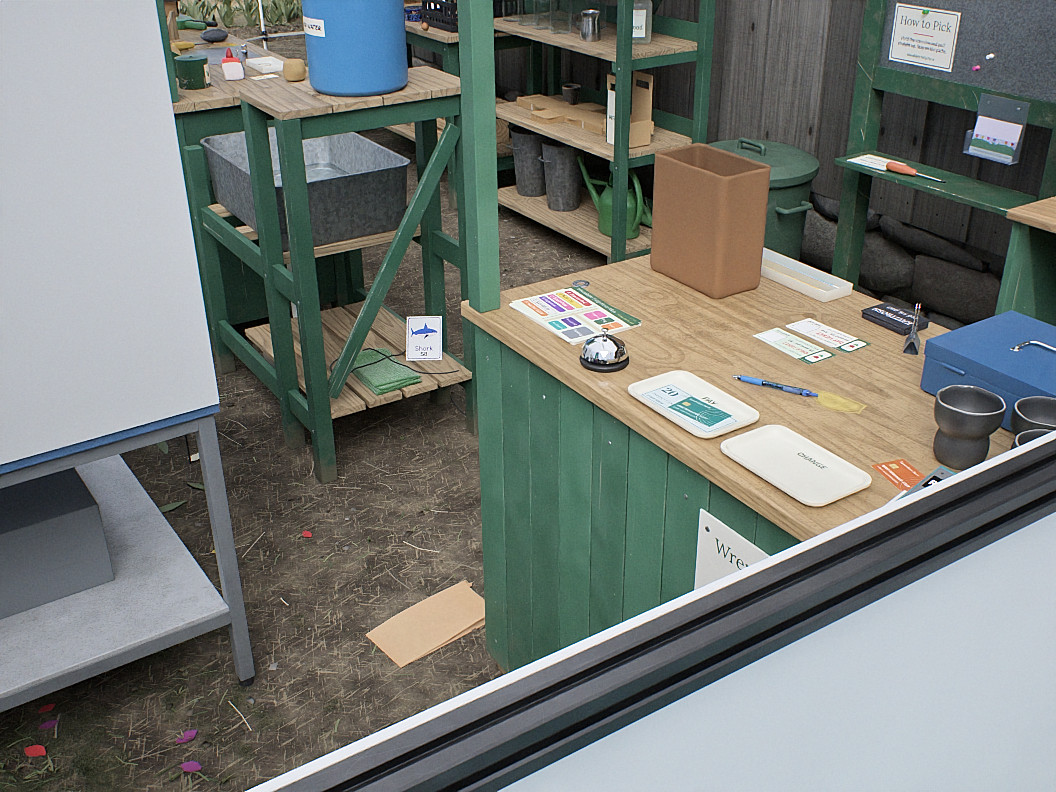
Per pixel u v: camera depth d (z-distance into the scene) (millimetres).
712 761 649
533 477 2118
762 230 2122
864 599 614
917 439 1658
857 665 698
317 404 3144
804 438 1636
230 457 3400
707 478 1618
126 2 1813
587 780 589
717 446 1645
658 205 2200
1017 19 3192
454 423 3575
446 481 3266
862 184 3822
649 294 2161
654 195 2202
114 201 1921
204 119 3689
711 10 4331
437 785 480
